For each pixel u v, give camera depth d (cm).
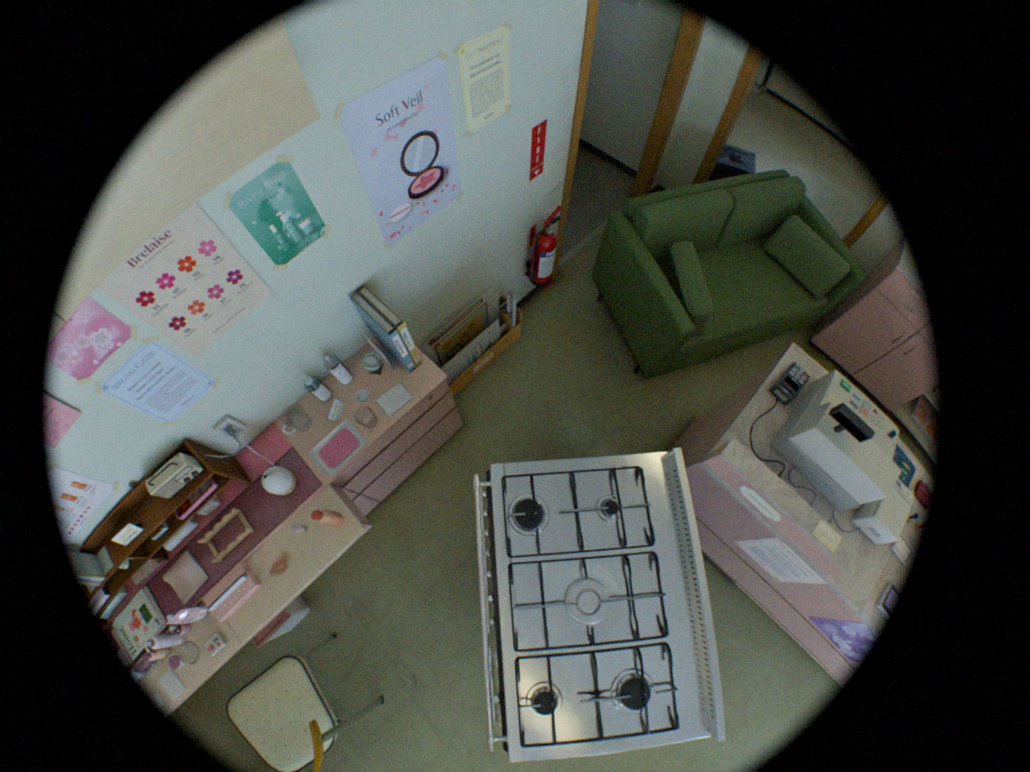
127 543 118.5
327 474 146.8
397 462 190.6
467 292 198.6
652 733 101.6
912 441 214.6
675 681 106.8
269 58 55.2
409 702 182.6
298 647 192.8
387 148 108.2
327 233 114.5
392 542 210.3
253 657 191.0
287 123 66.6
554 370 241.4
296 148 89.4
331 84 83.5
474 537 209.6
